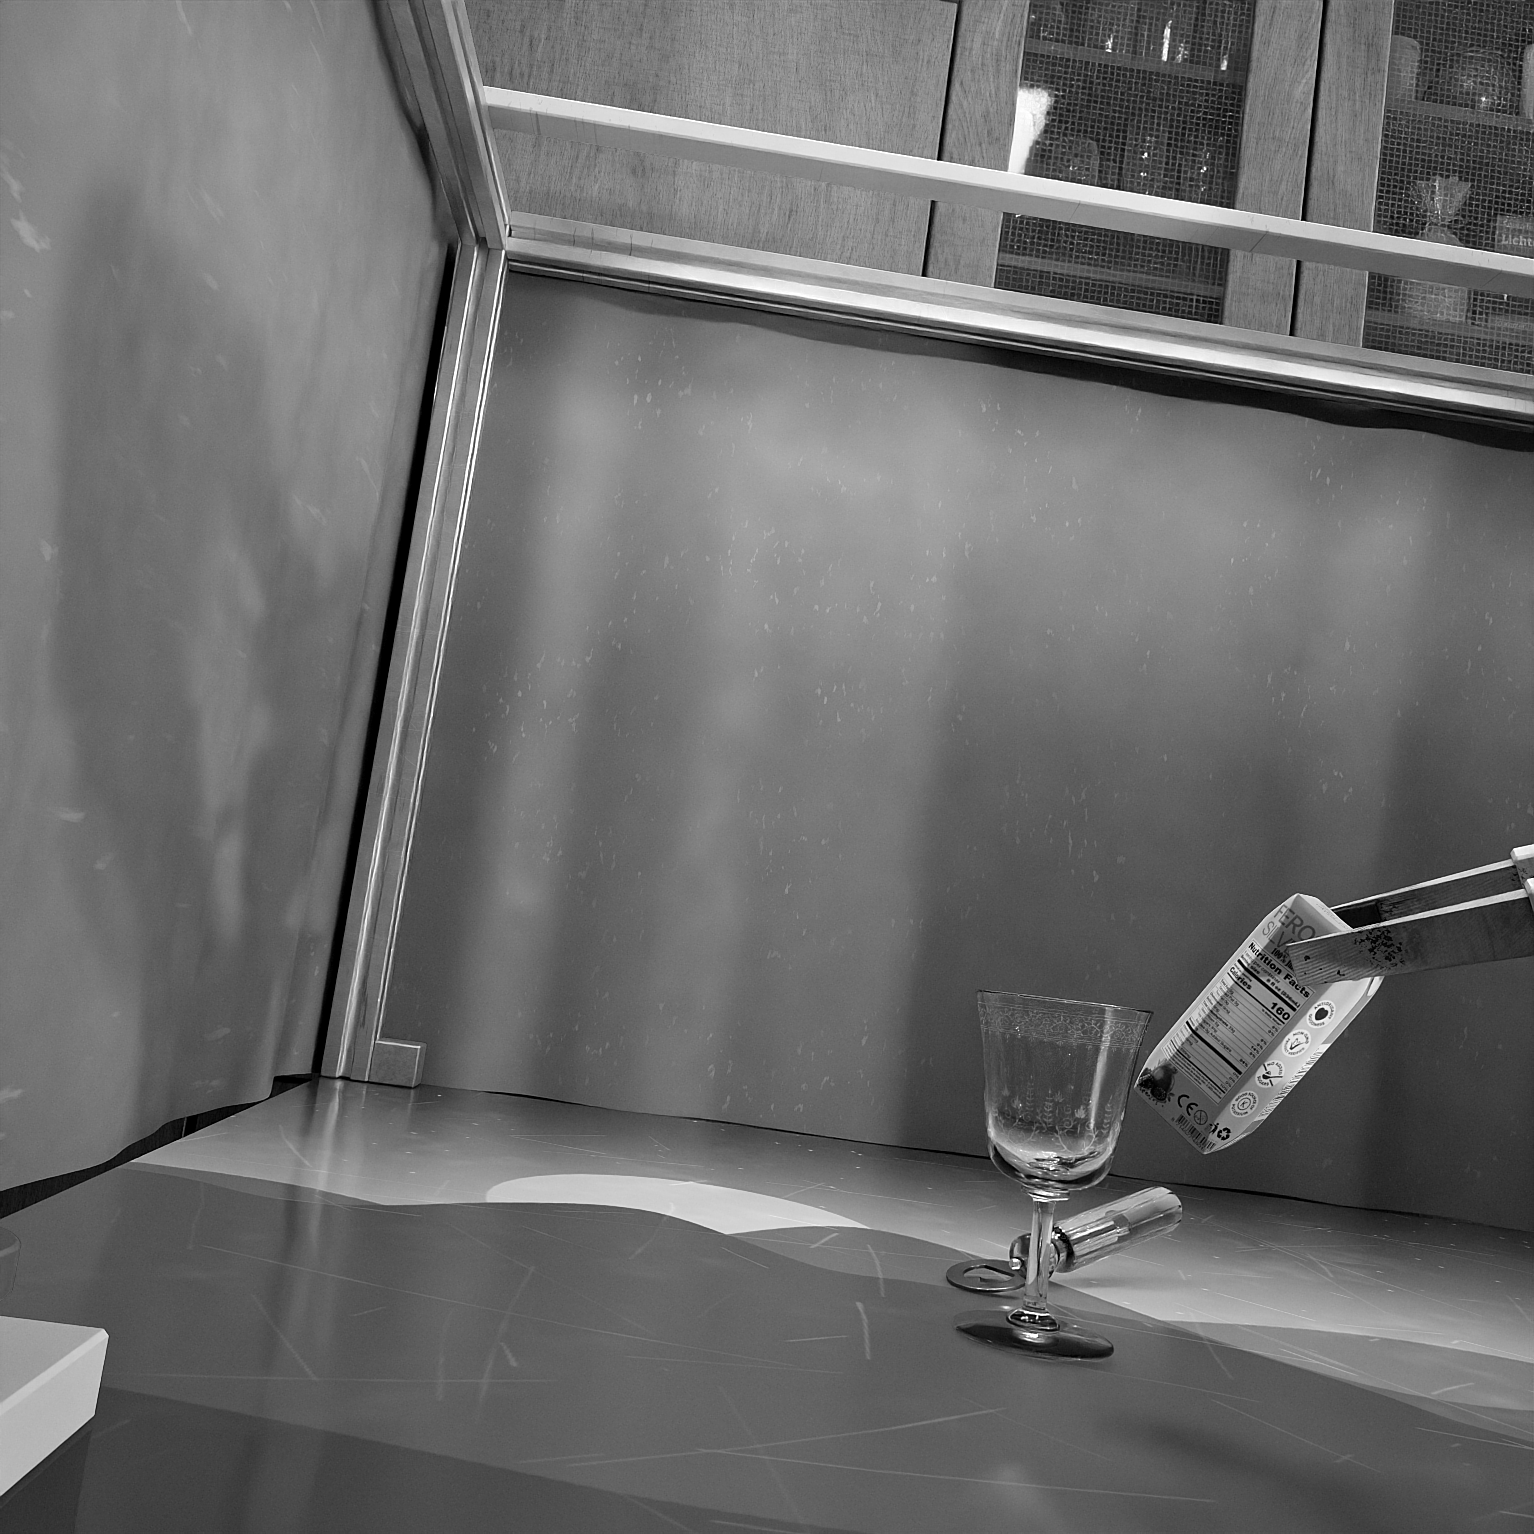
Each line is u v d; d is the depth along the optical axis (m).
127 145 0.651
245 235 0.823
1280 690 1.389
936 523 1.380
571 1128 1.148
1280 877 1.375
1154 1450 0.551
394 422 1.248
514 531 1.350
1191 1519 0.484
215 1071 1.002
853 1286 0.748
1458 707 1.398
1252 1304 0.841
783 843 1.345
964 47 1.769
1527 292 1.227
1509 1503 0.547
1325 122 1.780
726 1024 1.326
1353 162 1.776
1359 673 1.393
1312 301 1.755
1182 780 1.367
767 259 1.342
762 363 1.384
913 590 1.372
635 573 1.360
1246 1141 1.348
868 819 1.347
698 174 1.736
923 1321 0.697
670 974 1.314
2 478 0.586
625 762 1.337
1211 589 1.390
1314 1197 1.339
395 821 1.268
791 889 1.340
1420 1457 0.589
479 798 1.319
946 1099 1.328
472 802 1.319
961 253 1.741
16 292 0.582
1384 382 1.367
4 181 0.568
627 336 1.385
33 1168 0.726
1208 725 1.375
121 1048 0.796
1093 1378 0.639
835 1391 0.569
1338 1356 0.743
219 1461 0.422
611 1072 1.300
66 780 0.709
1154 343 1.357
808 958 1.332
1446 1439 0.620
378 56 1.030
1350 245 1.193
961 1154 1.392
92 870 0.747
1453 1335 0.833
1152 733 1.374
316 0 0.876
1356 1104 1.342
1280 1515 0.500
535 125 1.181
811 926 1.336
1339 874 1.372
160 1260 0.620
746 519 1.367
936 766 1.354
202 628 0.830
